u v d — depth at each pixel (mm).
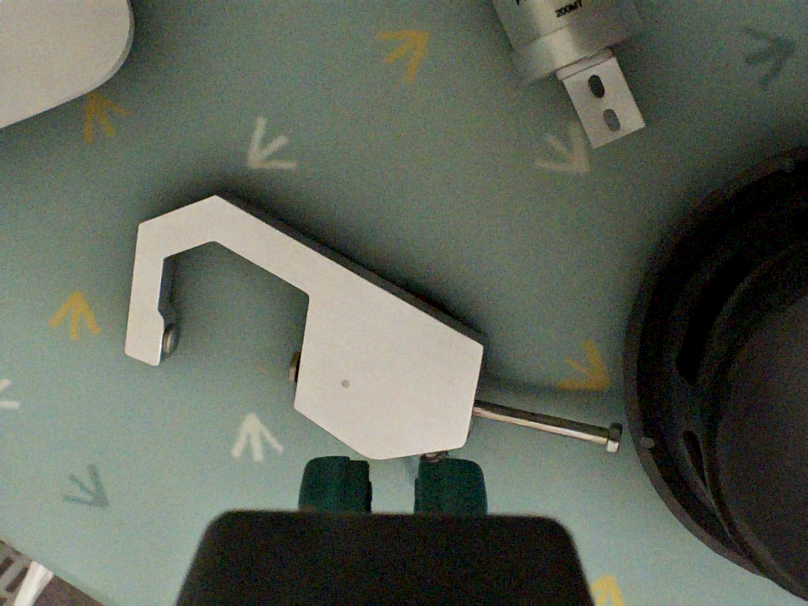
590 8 252
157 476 321
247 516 103
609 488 299
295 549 96
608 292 289
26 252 315
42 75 279
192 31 296
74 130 306
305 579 91
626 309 289
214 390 313
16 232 315
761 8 270
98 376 318
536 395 298
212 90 298
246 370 310
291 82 294
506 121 286
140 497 323
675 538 298
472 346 284
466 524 102
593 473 299
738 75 274
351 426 294
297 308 304
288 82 294
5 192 313
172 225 292
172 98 300
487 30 283
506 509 305
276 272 290
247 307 307
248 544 97
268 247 289
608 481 298
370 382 291
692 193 281
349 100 292
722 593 299
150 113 302
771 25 270
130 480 323
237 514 103
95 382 319
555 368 295
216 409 314
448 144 290
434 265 296
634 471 297
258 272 305
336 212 298
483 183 290
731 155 278
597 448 297
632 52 277
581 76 264
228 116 298
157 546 325
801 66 271
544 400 297
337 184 296
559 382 296
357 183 295
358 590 89
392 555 96
